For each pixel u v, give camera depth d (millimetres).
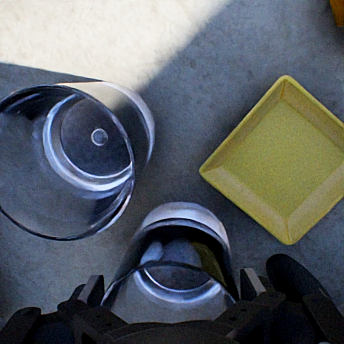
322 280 298
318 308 167
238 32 256
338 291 299
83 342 159
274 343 176
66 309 177
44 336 173
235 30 256
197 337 100
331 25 250
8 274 321
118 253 307
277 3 250
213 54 261
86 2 259
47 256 313
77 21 263
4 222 308
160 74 268
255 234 293
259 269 300
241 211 289
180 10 256
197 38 259
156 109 274
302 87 243
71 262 312
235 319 151
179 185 288
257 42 257
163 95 271
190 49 262
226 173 275
